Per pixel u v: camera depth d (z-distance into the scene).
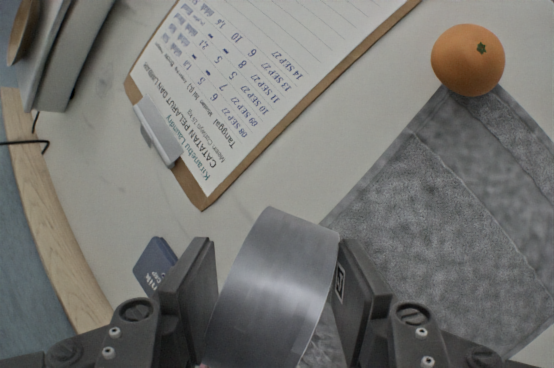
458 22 0.153
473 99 0.157
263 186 0.247
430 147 0.177
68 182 0.431
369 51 0.190
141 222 0.333
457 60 0.123
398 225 0.195
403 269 0.196
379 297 0.064
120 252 0.366
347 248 0.094
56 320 0.330
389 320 0.060
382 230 0.201
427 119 0.176
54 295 0.354
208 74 0.255
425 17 0.165
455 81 0.134
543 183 0.138
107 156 0.356
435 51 0.137
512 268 0.155
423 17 0.165
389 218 0.198
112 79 0.337
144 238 0.334
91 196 0.390
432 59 0.143
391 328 0.056
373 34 0.184
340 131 0.211
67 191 0.436
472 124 0.160
